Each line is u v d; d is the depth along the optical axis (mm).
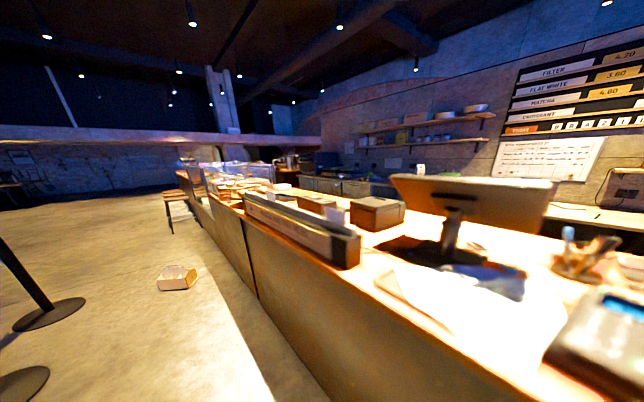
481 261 543
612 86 1376
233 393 894
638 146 1374
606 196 1530
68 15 3890
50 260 2174
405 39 4612
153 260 2107
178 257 2156
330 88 8376
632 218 1286
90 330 1252
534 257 567
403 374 447
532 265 528
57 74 6064
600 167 1515
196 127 8538
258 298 1395
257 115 9158
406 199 630
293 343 1054
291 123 11228
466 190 444
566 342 267
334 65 6398
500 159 1928
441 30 4724
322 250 584
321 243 578
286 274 845
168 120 7920
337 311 598
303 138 8061
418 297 415
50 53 4756
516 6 3895
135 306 1448
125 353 1096
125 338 1188
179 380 953
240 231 1221
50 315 1356
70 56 4916
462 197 466
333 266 551
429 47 4995
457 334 335
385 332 454
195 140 5878
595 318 284
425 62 5522
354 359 599
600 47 1380
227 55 5274
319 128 9656
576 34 3619
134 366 1025
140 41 4805
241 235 1230
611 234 1561
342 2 3437
